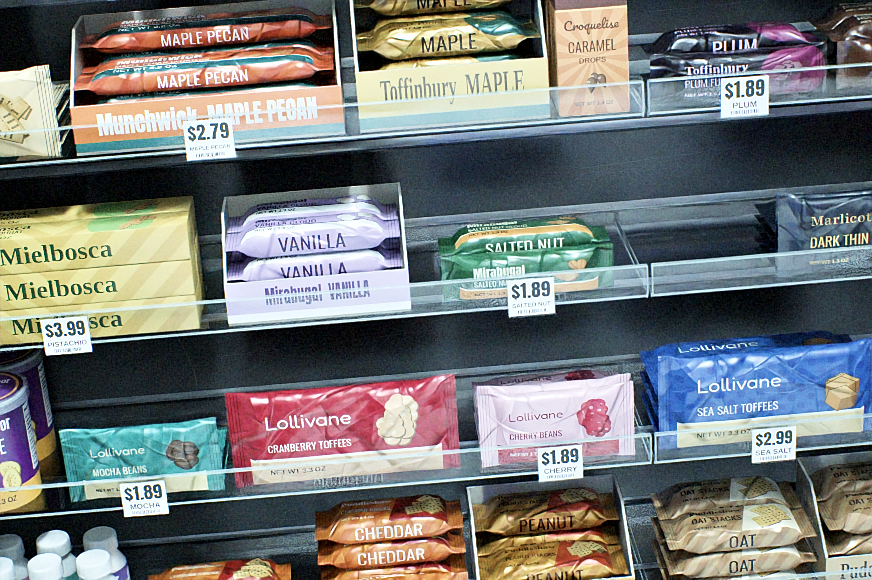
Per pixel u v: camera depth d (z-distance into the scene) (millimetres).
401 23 1288
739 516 1463
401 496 1608
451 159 1485
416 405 1379
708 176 1505
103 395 1550
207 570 1486
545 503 1504
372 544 1463
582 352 1562
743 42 1310
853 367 1392
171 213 1337
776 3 1449
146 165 1482
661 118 1495
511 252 1350
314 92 1277
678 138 1490
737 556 1456
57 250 1311
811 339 1469
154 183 1477
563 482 1535
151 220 1324
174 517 1602
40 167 1478
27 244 1307
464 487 1608
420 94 1283
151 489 1385
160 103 1273
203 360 1543
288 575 1494
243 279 1334
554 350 1560
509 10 1326
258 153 1485
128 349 1534
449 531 1495
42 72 1262
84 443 1377
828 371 1391
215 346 1538
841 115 1491
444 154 1483
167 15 1353
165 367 1543
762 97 1290
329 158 1478
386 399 1376
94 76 1282
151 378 1546
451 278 1354
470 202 1501
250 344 1539
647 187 1505
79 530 1601
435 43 1274
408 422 1384
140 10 1419
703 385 1389
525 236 1361
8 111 1267
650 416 1462
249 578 1471
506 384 1459
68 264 1316
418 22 1288
